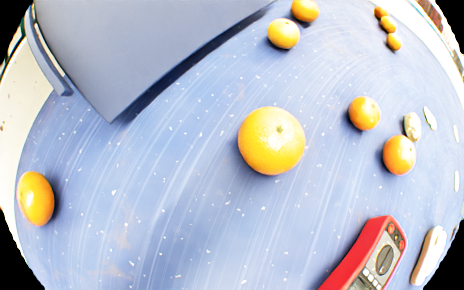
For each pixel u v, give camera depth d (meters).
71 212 0.153
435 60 0.477
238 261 0.158
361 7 0.449
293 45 0.262
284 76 0.256
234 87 0.238
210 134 0.209
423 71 0.364
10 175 0.130
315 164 0.207
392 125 0.247
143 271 0.143
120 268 0.140
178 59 0.207
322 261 0.162
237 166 0.197
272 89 0.244
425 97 0.306
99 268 0.134
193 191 0.182
